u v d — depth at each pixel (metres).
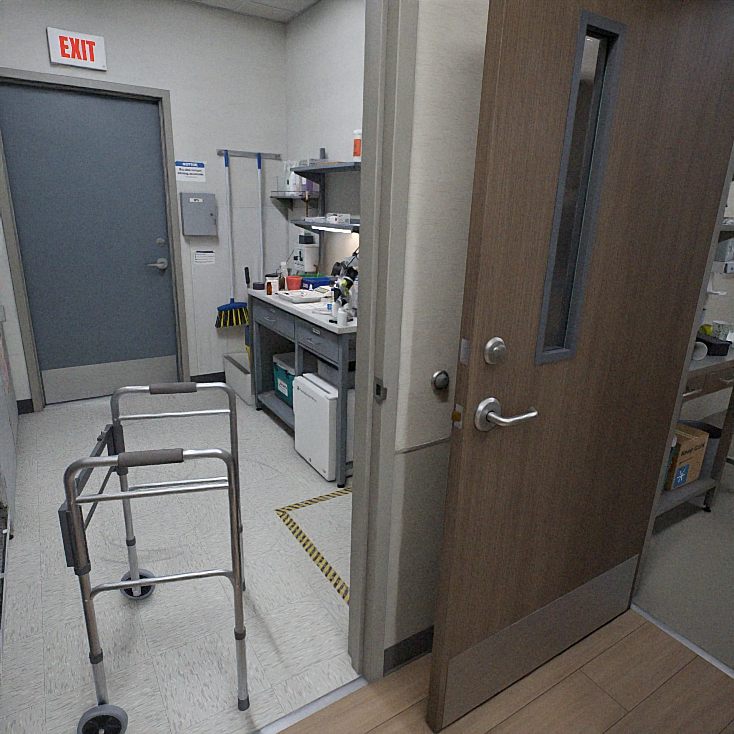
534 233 1.162
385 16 1.138
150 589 1.965
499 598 1.484
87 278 3.667
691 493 2.487
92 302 3.725
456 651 1.439
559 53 1.061
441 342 1.439
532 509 1.453
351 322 2.618
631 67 1.188
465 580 1.373
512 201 1.100
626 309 1.439
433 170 1.272
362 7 3.001
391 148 1.190
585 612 1.798
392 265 1.268
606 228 1.296
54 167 3.395
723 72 1.386
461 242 1.381
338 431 2.705
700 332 2.616
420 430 1.486
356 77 3.145
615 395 1.528
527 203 1.125
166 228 3.857
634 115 1.238
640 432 1.669
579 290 1.303
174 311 4.022
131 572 1.891
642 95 1.234
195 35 3.549
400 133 1.183
